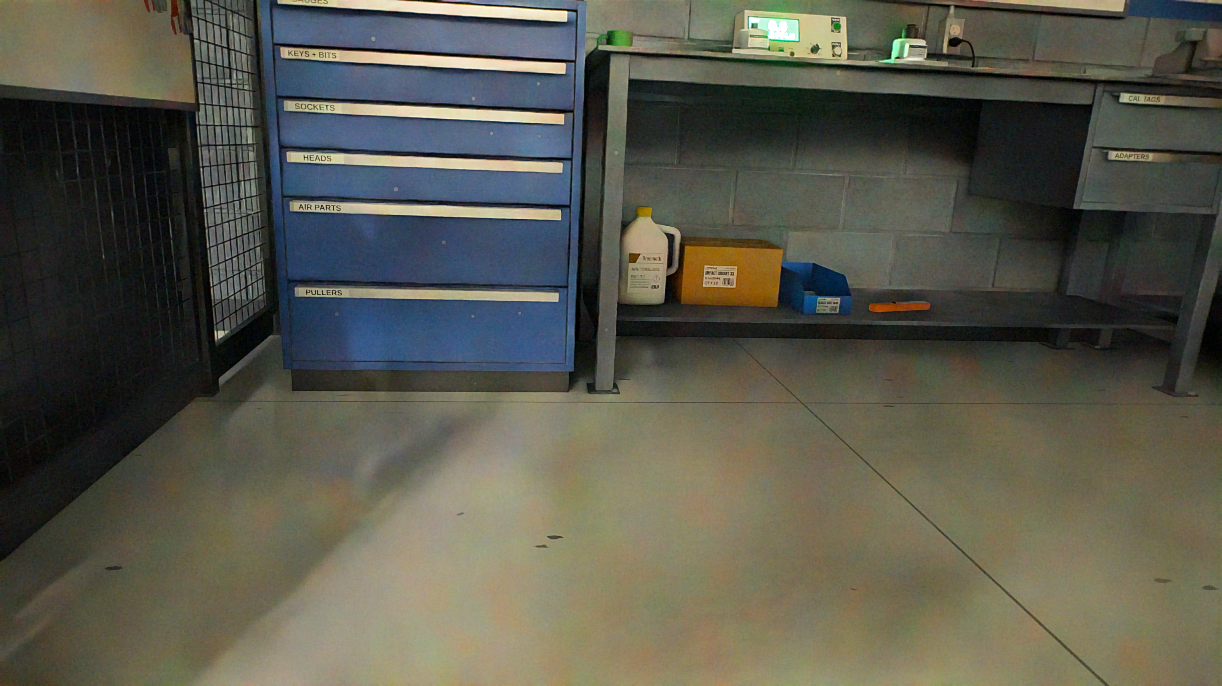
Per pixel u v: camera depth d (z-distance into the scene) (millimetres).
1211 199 2189
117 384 1779
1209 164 2160
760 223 2683
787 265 2535
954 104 2575
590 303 2319
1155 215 2853
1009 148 2425
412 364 2005
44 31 1185
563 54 1850
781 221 2690
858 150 2656
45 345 1494
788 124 2605
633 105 2531
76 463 1356
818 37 2305
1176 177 2159
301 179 1855
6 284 1375
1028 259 2835
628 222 2633
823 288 2465
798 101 2589
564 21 1800
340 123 1833
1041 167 2277
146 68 1517
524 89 1861
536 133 1891
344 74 1806
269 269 2449
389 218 1903
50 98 1197
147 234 1908
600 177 2579
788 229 2705
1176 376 2329
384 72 1815
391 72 1817
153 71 1547
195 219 1832
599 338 2081
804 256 2733
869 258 2763
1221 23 2688
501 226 1939
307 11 1763
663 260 2276
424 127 1857
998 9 2582
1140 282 2913
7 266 1378
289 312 1941
